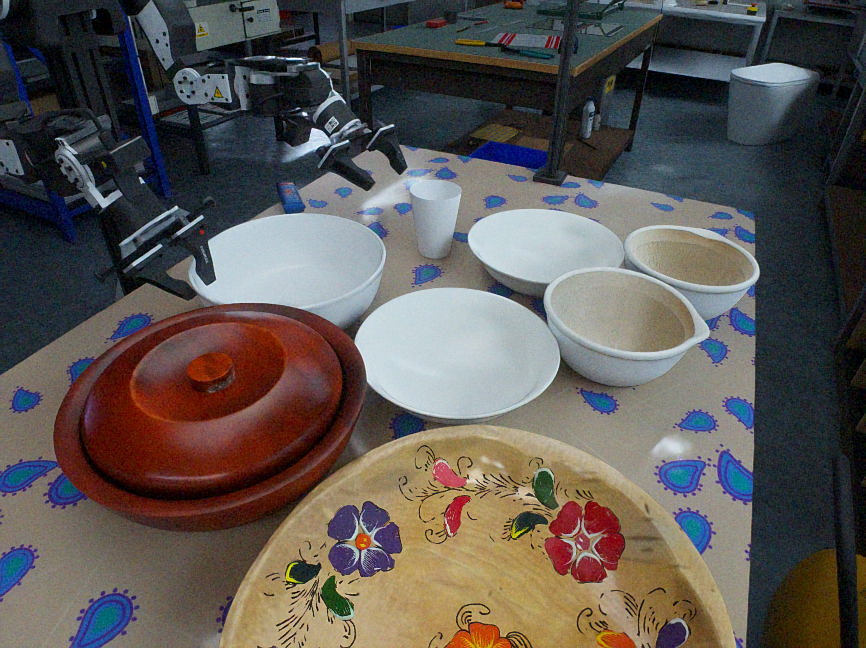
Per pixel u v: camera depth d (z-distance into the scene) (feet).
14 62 6.811
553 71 6.227
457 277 2.833
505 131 11.283
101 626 1.413
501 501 1.653
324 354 1.772
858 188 9.785
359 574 1.472
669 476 1.849
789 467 5.061
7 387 2.130
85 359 2.277
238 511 1.388
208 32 9.295
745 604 1.491
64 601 1.462
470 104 14.521
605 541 1.527
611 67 7.950
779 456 5.168
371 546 1.531
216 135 12.316
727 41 19.021
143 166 9.296
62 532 1.632
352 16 25.451
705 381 2.232
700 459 1.908
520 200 3.599
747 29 18.543
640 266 2.392
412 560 1.534
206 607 1.469
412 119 13.371
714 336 2.474
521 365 2.174
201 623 1.433
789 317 7.013
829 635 2.530
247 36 10.039
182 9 3.016
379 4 13.123
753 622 3.906
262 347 1.766
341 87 13.589
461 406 2.030
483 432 1.713
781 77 11.517
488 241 2.897
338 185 3.748
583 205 3.559
